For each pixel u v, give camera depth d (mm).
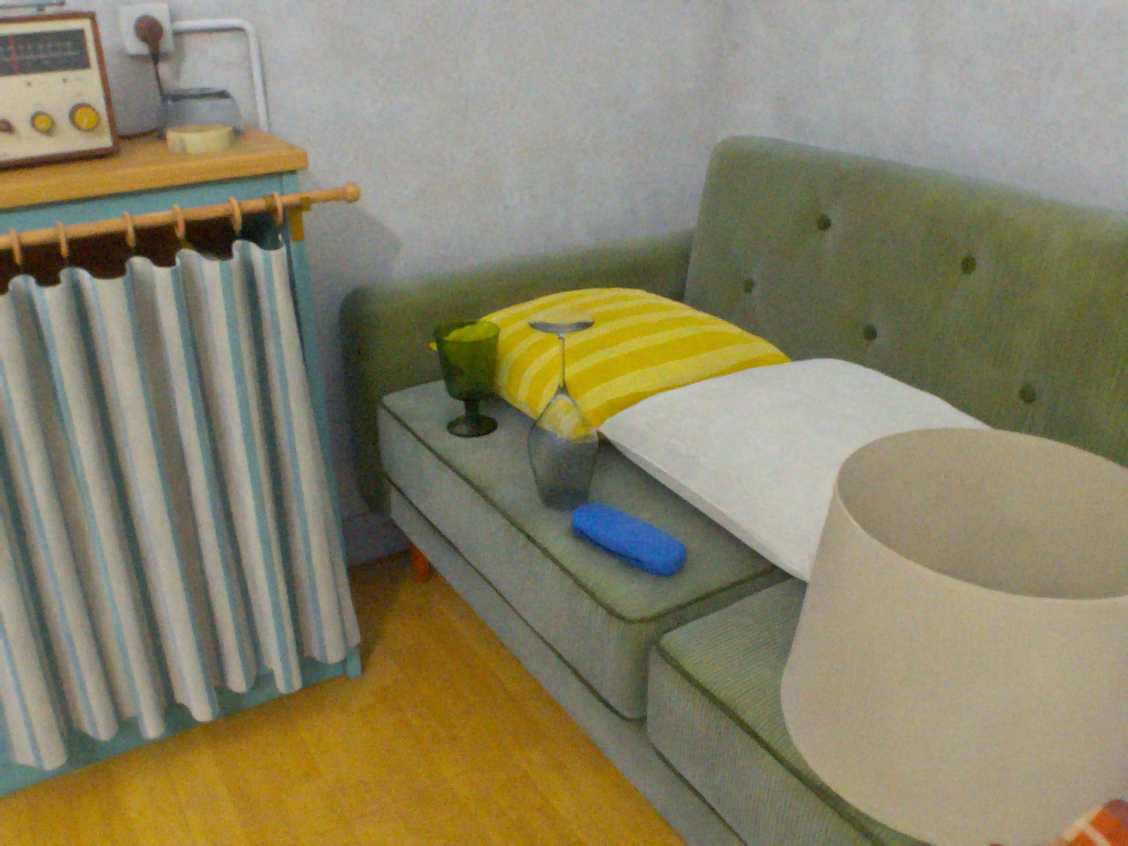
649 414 1262
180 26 1387
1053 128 1381
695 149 1985
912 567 715
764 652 990
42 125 1132
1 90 1108
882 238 1443
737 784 926
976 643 699
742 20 1860
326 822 1327
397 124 1633
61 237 1071
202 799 1363
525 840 1299
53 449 1178
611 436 1296
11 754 1307
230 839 1299
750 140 1702
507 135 1749
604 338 1429
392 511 1720
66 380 1104
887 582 737
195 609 1329
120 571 1238
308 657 1541
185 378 1188
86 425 1137
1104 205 1345
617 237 1963
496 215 1798
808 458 1091
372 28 1551
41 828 1310
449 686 1581
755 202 1660
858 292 1490
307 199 1210
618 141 1879
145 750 1449
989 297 1304
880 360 1469
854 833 802
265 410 1316
